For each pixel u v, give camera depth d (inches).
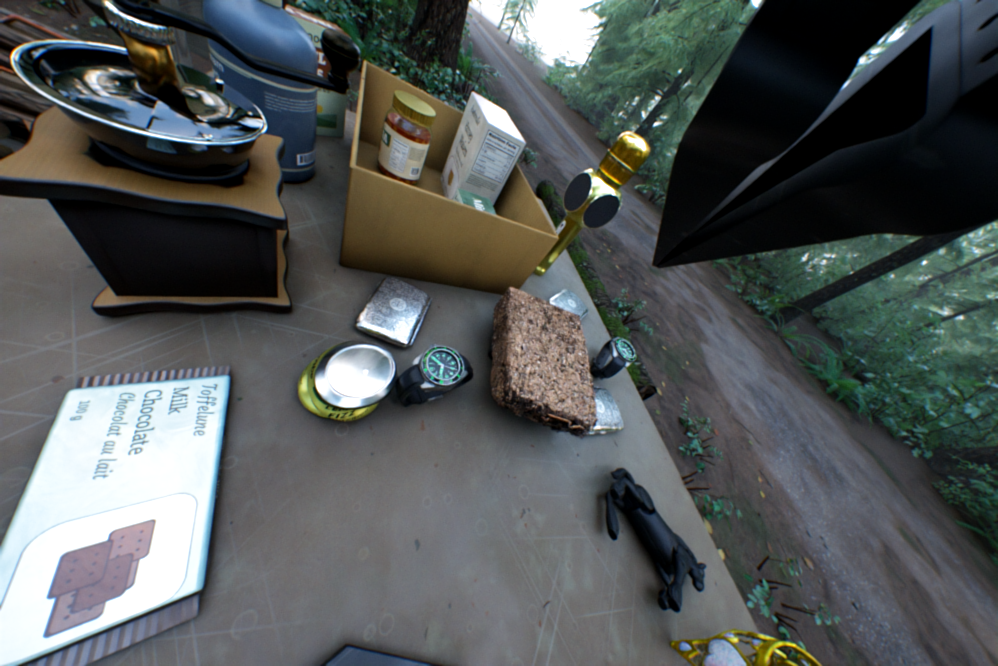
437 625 7.69
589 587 10.12
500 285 17.40
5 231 8.36
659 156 445.49
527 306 13.50
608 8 542.38
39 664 4.91
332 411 8.81
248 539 7.02
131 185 6.35
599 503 12.40
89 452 6.42
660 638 10.22
